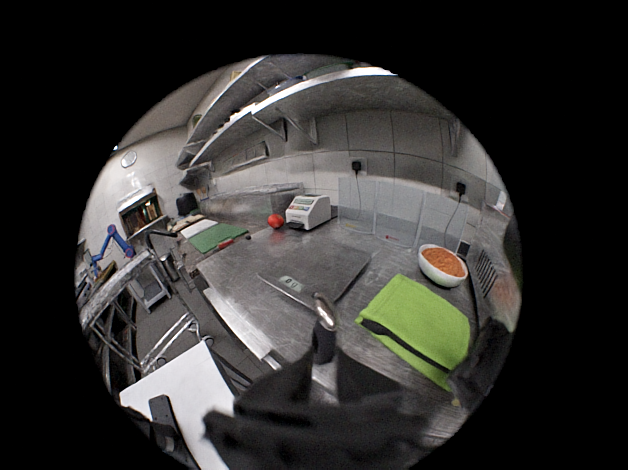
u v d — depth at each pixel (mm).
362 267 357
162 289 1626
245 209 843
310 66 199
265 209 723
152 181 1309
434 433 65
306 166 697
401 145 356
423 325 207
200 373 218
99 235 810
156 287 1511
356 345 227
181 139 1289
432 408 103
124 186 929
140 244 1538
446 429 57
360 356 210
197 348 263
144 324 1295
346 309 290
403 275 346
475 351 63
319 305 138
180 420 127
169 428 94
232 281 397
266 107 325
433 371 145
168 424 104
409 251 434
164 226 1744
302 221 597
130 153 696
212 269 459
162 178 1424
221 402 177
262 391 50
